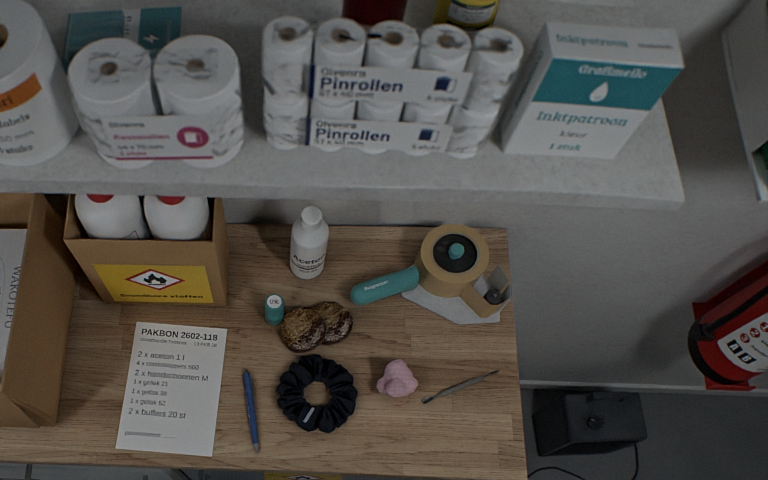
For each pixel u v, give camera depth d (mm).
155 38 607
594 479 1781
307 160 562
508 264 999
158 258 848
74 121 568
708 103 729
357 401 940
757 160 581
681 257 1095
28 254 825
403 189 553
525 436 1823
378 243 1017
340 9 613
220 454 923
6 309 852
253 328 981
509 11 608
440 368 952
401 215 1019
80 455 929
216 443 928
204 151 536
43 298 867
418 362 956
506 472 903
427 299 984
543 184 547
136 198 813
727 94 714
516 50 454
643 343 1505
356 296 946
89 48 498
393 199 569
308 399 944
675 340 1474
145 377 961
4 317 848
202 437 930
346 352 964
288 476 1181
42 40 482
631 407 1610
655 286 1212
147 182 561
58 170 566
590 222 1011
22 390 812
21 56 476
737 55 609
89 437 936
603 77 459
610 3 608
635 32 451
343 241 1021
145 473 1149
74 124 570
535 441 1818
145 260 854
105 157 557
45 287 873
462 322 971
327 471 911
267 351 968
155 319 990
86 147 573
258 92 585
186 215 791
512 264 1162
